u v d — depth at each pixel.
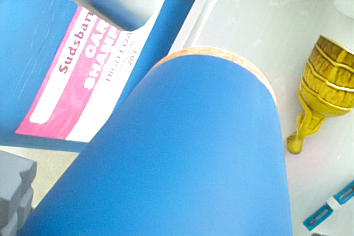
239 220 0.083
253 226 0.085
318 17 0.341
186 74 0.137
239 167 0.099
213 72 0.139
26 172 0.077
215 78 0.135
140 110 0.118
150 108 0.117
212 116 0.113
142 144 0.099
